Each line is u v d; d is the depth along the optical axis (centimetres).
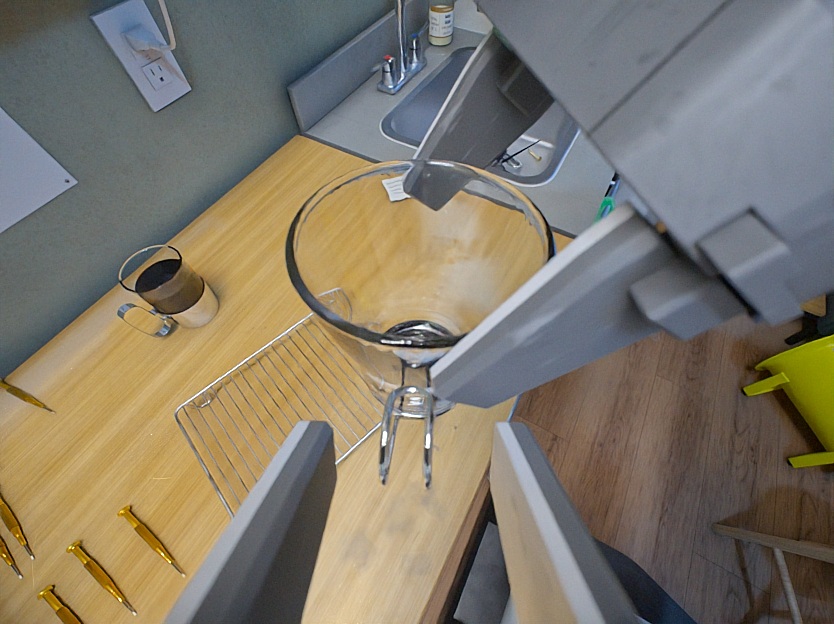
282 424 45.3
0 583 37.3
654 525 116.5
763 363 127.2
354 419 45.6
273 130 72.2
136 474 42.5
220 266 58.1
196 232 61.8
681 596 107.3
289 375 48.6
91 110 45.9
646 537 114.9
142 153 53.2
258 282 56.5
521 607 6.6
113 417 45.9
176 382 48.2
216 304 53.3
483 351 7.7
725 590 108.0
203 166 62.5
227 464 43.0
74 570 37.8
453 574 110.2
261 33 61.3
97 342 51.3
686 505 119.4
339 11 73.9
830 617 104.7
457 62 93.4
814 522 116.8
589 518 117.6
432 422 9.4
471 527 116.5
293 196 66.2
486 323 7.8
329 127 76.9
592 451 128.1
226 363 49.6
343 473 42.4
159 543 38.5
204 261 58.6
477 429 44.9
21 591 36.9
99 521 40.0
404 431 44.8
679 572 110.2
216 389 47.7
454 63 92.2
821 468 125.0
